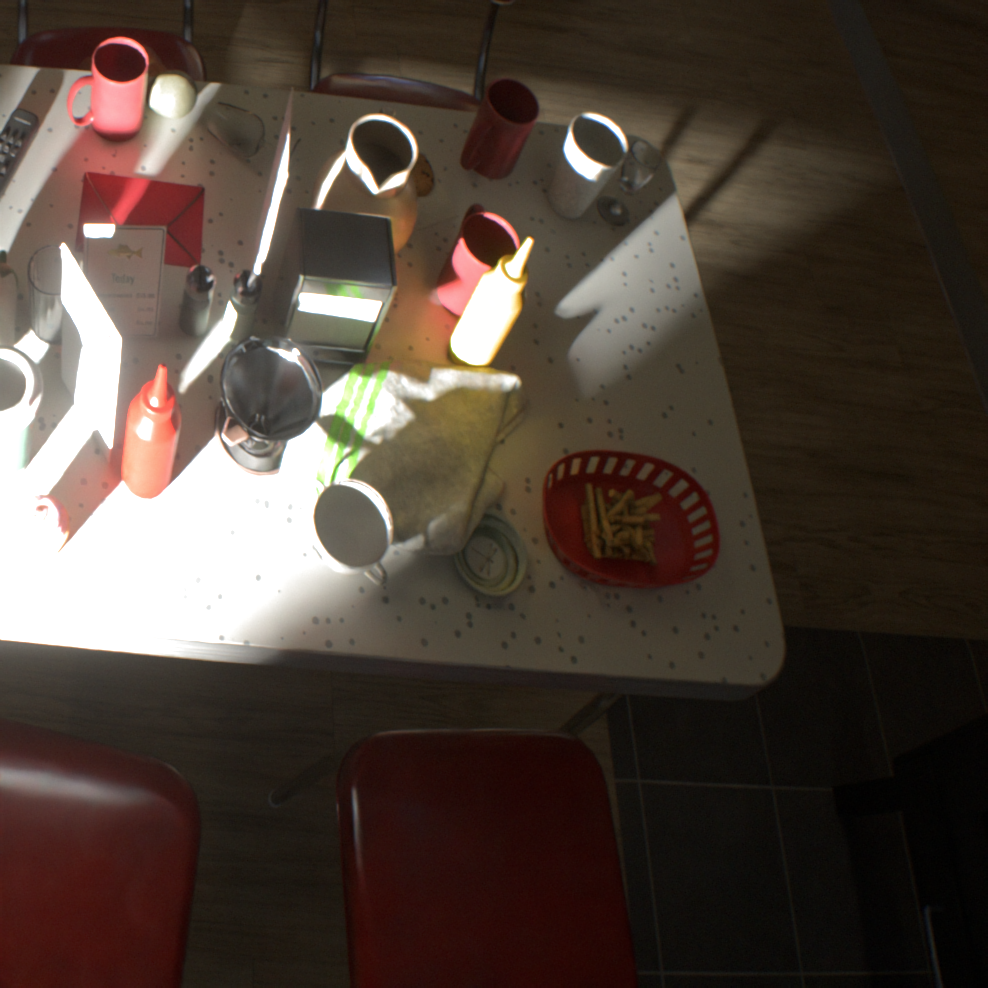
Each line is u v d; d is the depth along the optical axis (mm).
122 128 1396
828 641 1868
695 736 1791
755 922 1640
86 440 1210
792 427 2093
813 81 2588
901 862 1673
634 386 1247
